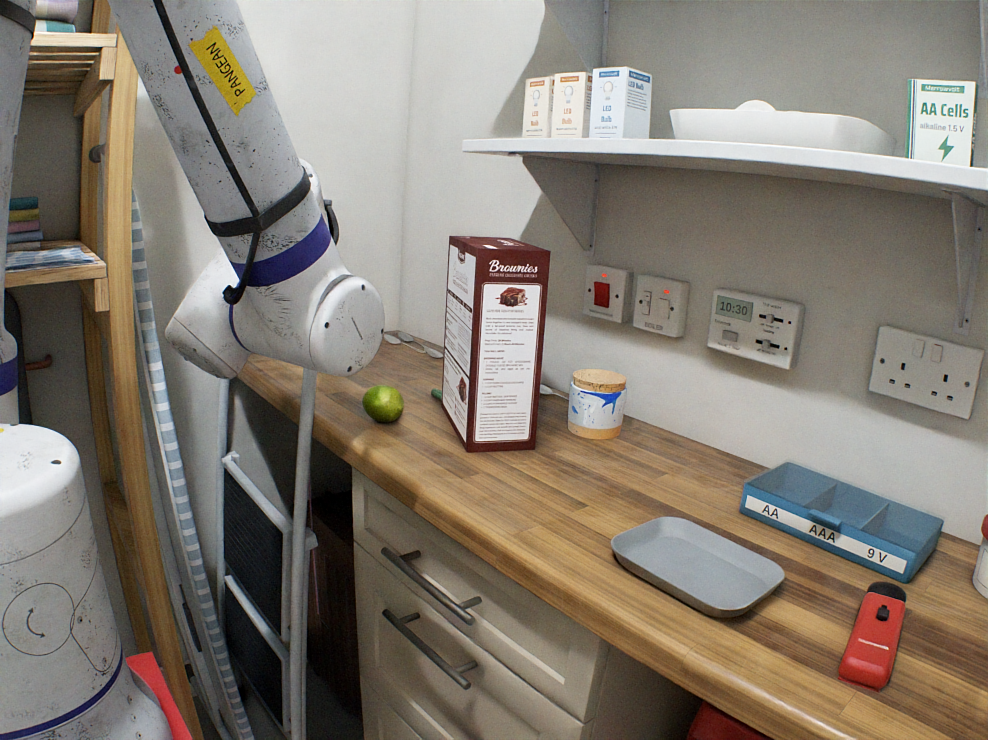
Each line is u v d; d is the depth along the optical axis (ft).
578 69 3.623
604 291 3.569
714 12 2.884
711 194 3.089
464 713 2.780
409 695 3.170
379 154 4.922
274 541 3.666
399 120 4.956
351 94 4.641
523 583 2.202
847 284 2.607
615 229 3.585
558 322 4.007
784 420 2.923
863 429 2.611
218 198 1.700
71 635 1.173
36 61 2.328
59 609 1.144
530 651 2.356
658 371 3.474
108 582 4.190
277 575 3.668
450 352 3.375
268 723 4.644
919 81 1.918
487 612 2.537
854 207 2.529
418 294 5.128
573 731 2.180
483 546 2.353
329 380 3.970
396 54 4.784
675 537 2.328
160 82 1.463
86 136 3.385
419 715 3.074
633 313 3.561
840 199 2.575
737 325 2.967
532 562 2.171
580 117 3.122
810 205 2.693
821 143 2.022
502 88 4.133
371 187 4.949
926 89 1.902
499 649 2.467
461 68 4.425
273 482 4.972
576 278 3.853
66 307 3.676
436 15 4.575
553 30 3.723
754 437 3.059
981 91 1.989
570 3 3.230
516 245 3.041
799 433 2.866
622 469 2.942
